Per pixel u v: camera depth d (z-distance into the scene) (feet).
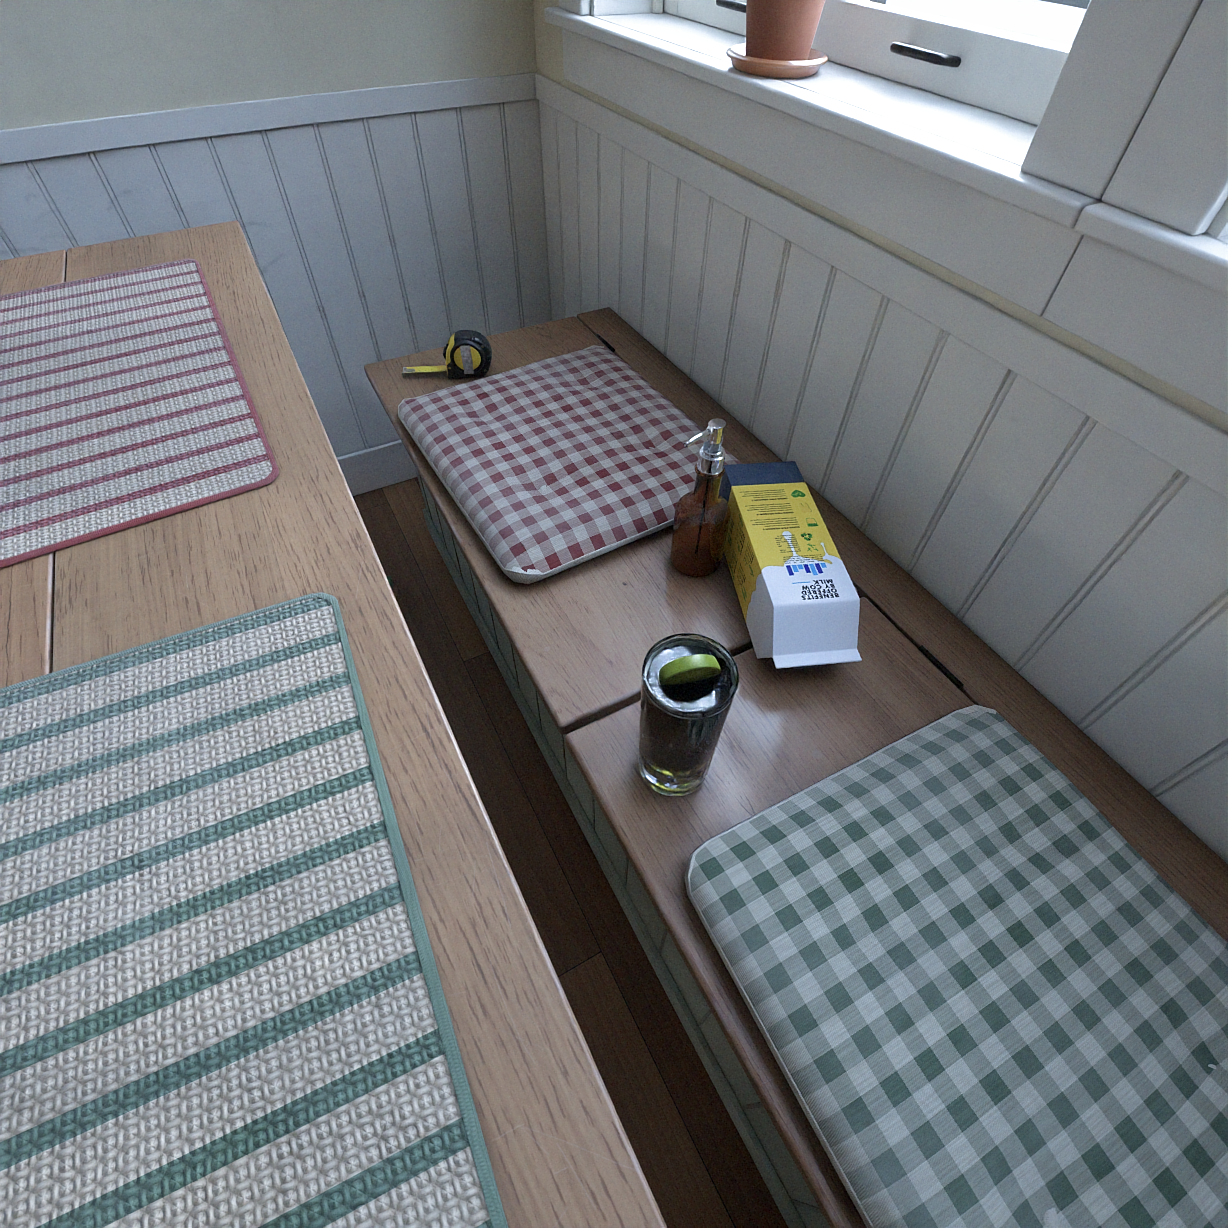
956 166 1.705
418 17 3.281
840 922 1.588
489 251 4.285
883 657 2.278
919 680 2.218
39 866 0.836
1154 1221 1.228
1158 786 1.953
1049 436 1.864
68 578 1.172
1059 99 1.490
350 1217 0.628
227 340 1.721
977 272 1.830
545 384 3.089
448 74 3.510
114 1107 0.677
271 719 0.987
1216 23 1.212
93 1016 0.730
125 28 2.812
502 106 3.744
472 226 4.129
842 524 2.722
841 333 2.419
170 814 0.886
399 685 1.041
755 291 2.754
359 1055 0.715
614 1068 2.716
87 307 1.833
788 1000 1.482
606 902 3.150
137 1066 0.701
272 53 3.108
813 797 1.848
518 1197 0.647
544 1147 0.674
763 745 2.045
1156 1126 1.322
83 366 1.628
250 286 1.951
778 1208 2.263
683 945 1.668
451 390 3.081
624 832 1.855
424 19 3.298
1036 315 1.773
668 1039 2.789
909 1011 1.455
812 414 2.720
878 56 2.271
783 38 2.179
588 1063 0.723
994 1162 1.280
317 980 0.762
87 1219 0.619
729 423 3.179
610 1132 0.683
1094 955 1.539
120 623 1.108
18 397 1.533
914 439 2.299
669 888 1.757
